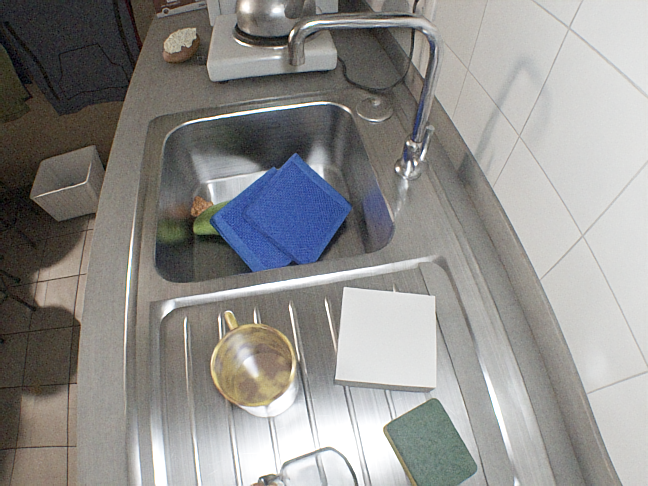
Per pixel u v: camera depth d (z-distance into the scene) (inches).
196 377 16.24
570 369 14.09
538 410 14.94
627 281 10.90
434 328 16.15
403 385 14.84
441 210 20.99
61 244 62.17
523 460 13.69
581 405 13.31
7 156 59.58
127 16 42.36
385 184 22.02
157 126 25.28
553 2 11.44
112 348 16.69
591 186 12.14
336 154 29.76
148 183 22.26
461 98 20.73
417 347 15.70
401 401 15.68
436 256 19.36
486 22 16.17
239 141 27.72
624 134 10.02
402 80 28.23
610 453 11.81
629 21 8.82
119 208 21.35
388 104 25.91
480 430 14.67
